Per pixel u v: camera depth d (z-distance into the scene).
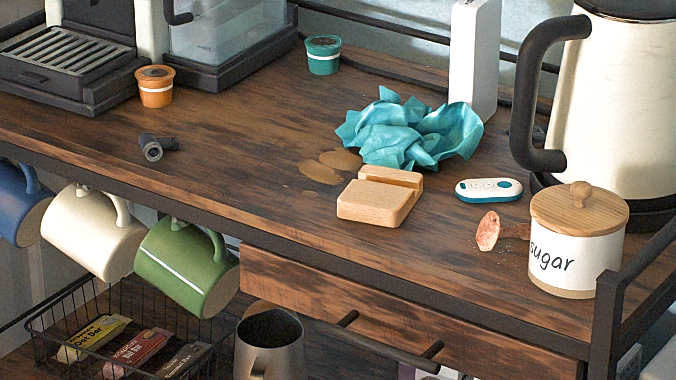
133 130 1.826
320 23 2.105
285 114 1.865
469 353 1.568
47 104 1.884
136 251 1.877
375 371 2.108
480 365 1.566
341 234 1.627
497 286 1.544
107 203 1.862
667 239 1.533
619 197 1.537
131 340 2.119
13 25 1.965
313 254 1.635
